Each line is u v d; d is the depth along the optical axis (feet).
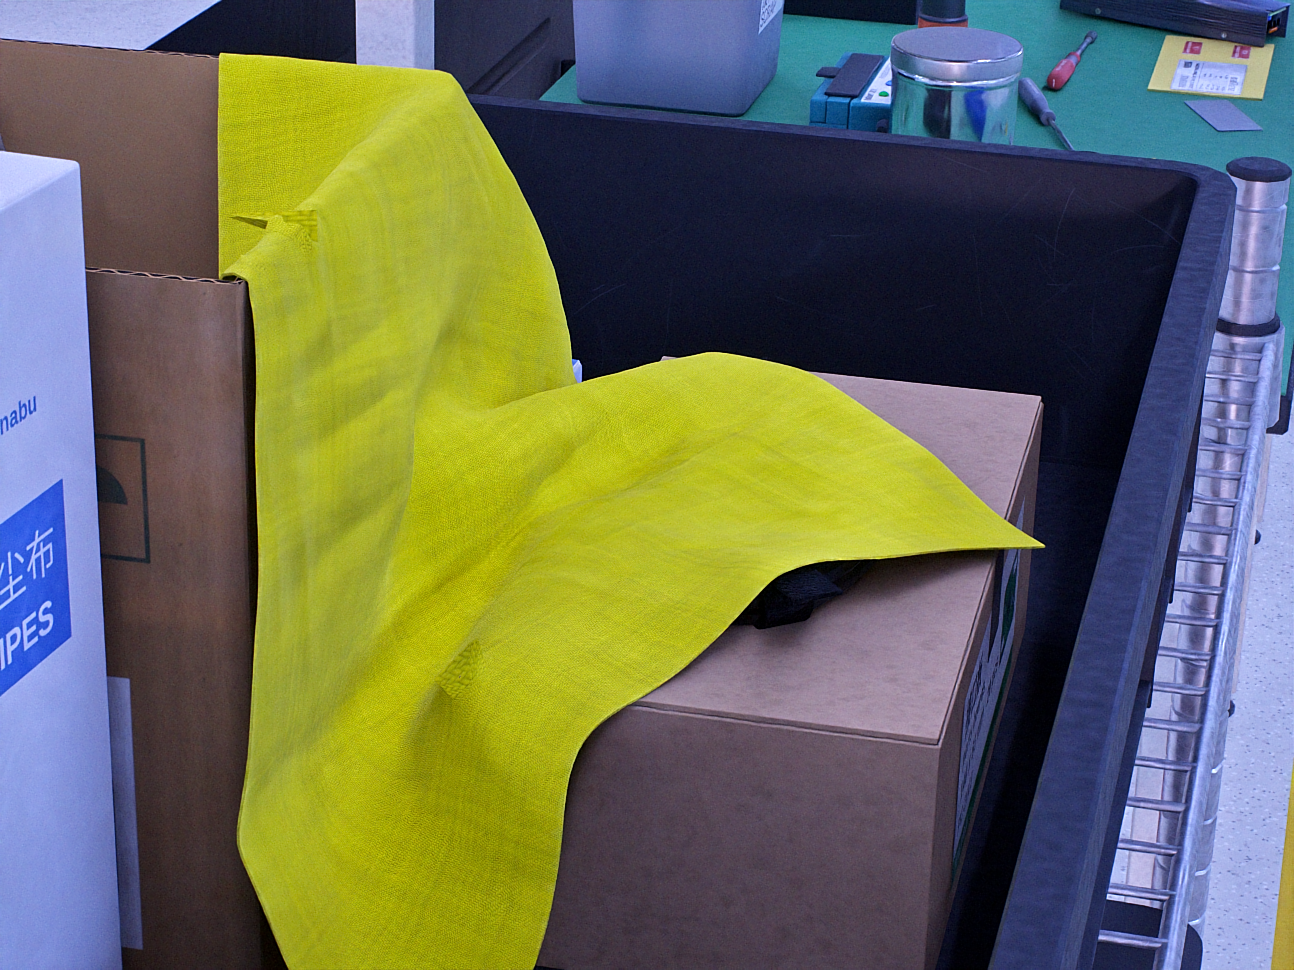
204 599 2.264
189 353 2.185
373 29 6.137
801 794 2.396
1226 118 7.591
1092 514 3.405
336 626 2.404
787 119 7.500
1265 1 8.315
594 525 2.632
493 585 2.677
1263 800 9.738
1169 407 2.693
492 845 2.375
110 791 2.289
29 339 2.064
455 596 2.660
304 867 2.359
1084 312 3.434
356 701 2.529
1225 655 3.139
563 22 9.305
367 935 2.386
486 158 2.670
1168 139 7.424
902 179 3.425
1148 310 3.414
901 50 6.909
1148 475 2.550
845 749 2.371
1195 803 2.836
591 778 2.434
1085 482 3.489
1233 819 9.620
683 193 3.496
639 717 2.402
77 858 2.254
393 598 2.598
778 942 2.454
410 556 2.626
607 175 3.511
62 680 2.187
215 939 2.384
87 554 2.194
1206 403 4.025
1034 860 1.958
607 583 2.527
